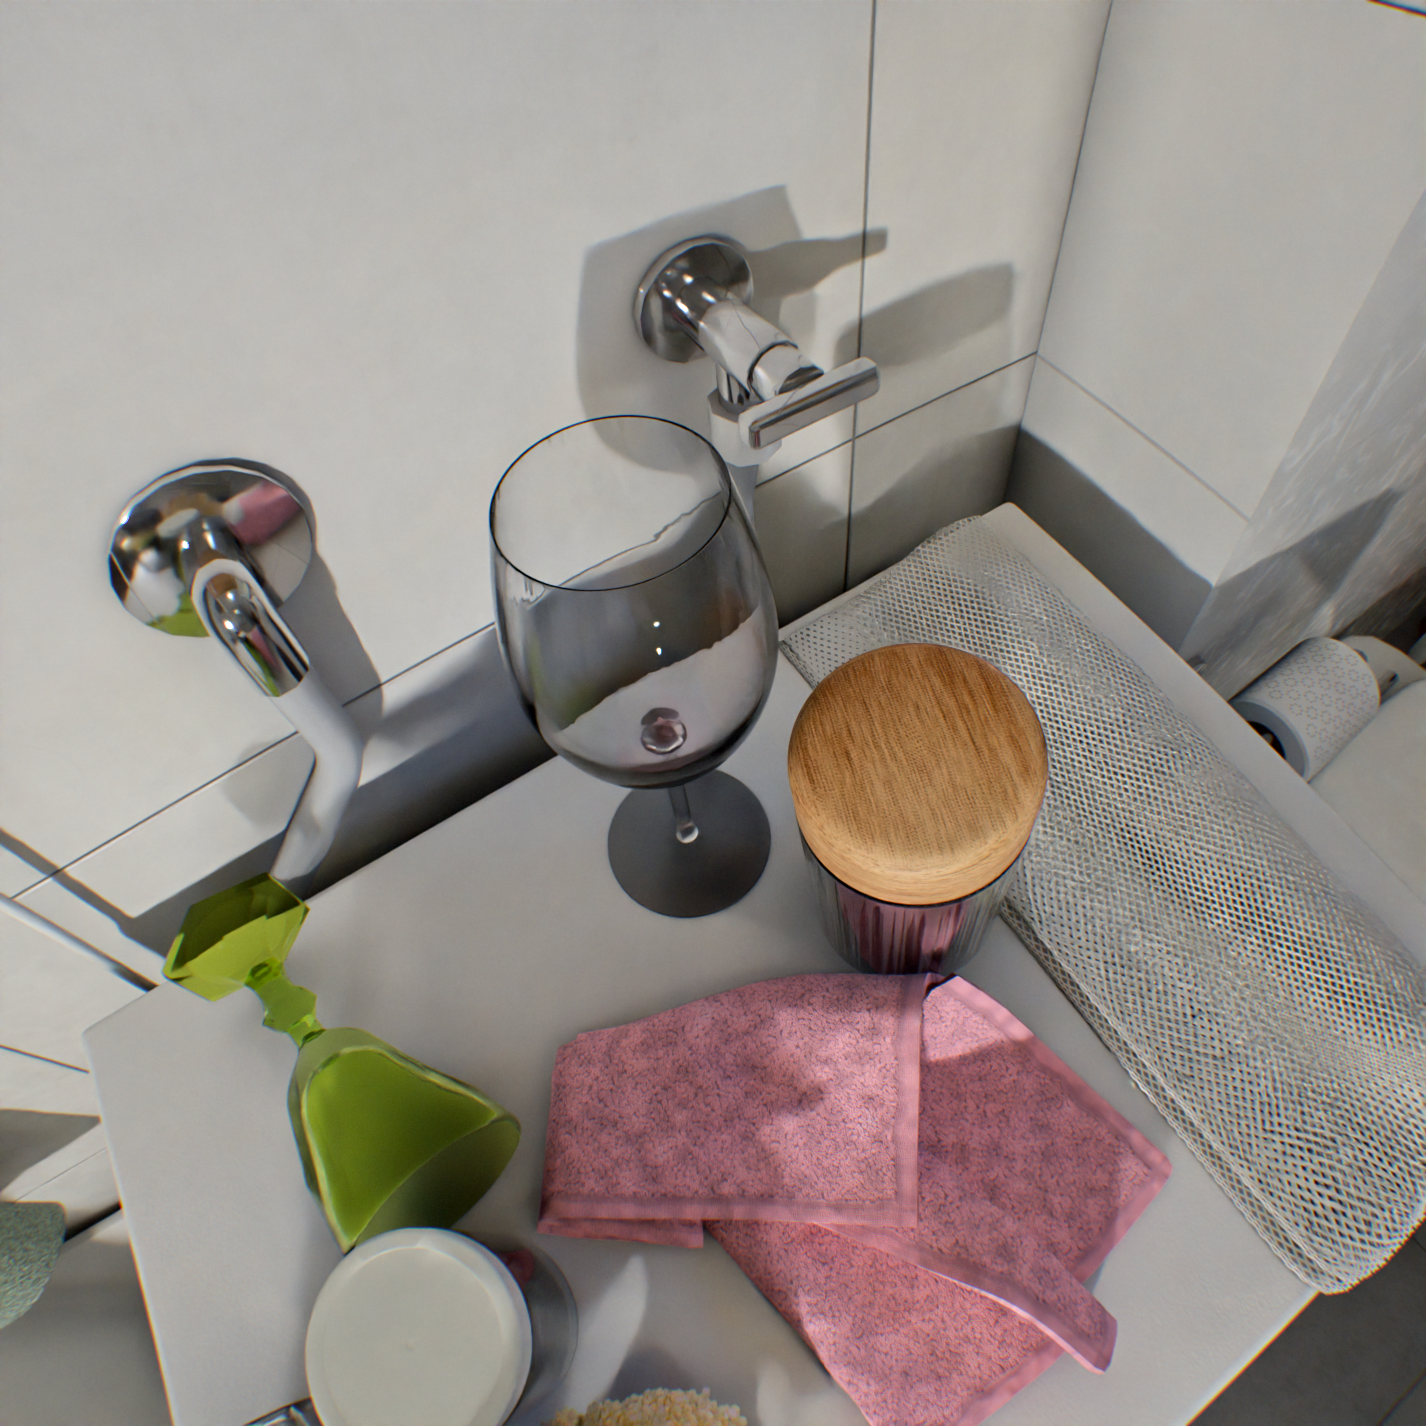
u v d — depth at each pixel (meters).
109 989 0.467
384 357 0.312
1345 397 0.413
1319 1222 0.318
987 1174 0.341
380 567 0.381
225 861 0.452
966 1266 0.303
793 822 0.436
